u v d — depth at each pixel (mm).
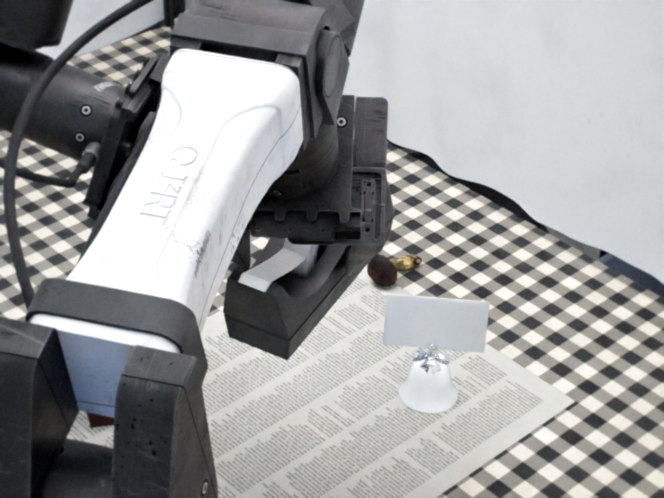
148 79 924
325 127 784
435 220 1454
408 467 1163
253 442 1181
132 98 906
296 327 927
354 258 918
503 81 1433
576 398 1239
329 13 725
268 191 871
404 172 1527
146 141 714
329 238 879
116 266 603
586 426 1211
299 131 709
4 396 573
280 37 694
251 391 1233
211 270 638
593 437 1200
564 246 1424
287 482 1145
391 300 1181
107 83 939
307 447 1178
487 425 1207
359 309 1330
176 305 584
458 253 1409
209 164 645
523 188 1467
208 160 646
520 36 1393
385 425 1203
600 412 1225
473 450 1182
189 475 587
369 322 1315
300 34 695
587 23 1314
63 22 921
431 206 1475
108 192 947
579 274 1386
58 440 606
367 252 902
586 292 1363
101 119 923
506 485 1151
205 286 633
